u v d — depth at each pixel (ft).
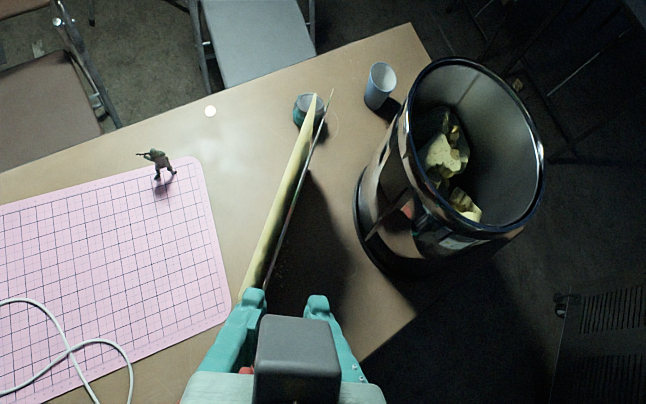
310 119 2.018
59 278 1.996
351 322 2.345
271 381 0.375
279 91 2.767
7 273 1.941
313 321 0.484
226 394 0.431
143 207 2.231
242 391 0.441
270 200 2.468
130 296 2.058
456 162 2.075
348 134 2.804
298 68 2.882
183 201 2.305
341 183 2.652
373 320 2.387
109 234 2.132
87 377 1.888
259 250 1.652
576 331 4.791
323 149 2.704
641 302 4.123
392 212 2.019
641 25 4.431
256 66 3.791
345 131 2.806
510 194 2.058
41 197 2.101
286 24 4.075
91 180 2.210
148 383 1.955
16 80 3.110
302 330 0.455
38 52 4.727
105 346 1.951
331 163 2.683
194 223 2.279
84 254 2.065
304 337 0.439
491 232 1.663
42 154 2.975
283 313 2.253
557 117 6.093
